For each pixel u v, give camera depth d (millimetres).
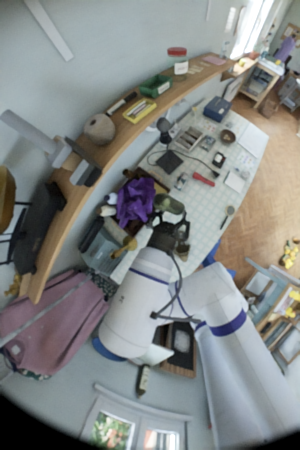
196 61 363
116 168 549
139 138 561
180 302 163
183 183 549
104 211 486
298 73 1221
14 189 91
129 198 595
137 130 257
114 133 241
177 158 677
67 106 176
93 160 216
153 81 287
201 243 585
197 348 622
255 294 880
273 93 2023
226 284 169
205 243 585
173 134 695
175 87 300
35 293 136
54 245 187
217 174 636
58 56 84
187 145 681
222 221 612
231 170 681
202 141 719
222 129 754
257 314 508
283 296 453
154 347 377
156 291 137
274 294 540
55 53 75
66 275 464
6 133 81
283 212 1323
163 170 679
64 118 188
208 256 928
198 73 329
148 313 105
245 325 103
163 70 336
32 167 168
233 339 87
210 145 716
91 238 491
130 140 257
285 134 1666
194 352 458
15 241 111
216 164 664
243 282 1110
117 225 604
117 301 111
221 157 674
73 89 160
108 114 260
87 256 484
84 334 225
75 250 543
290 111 1850
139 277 146
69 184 225
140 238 590
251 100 1856
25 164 147
